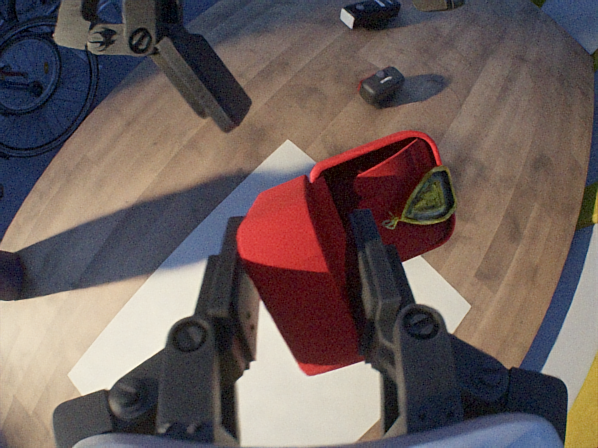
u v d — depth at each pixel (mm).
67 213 341
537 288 321
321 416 290
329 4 426
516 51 420
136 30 80
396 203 132
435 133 369
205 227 337
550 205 348
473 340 308
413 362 57
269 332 312
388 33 411
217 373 62
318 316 87
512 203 348
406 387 53
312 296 85
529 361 388
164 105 376
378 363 75
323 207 136
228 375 73
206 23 415
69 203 344
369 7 373
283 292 85
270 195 116
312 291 84
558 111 391
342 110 374
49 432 266
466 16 436
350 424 287
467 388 55
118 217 340
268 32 407
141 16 76
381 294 70
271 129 366
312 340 90
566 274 424
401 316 67
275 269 82
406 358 58
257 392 296
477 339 308
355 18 371
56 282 319
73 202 344
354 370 302
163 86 384
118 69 1354
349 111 373
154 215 341
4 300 289
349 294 105
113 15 1483
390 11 383
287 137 364
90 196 346
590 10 456
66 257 327
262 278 83
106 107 378
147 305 316
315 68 390
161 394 53
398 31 413
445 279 326
